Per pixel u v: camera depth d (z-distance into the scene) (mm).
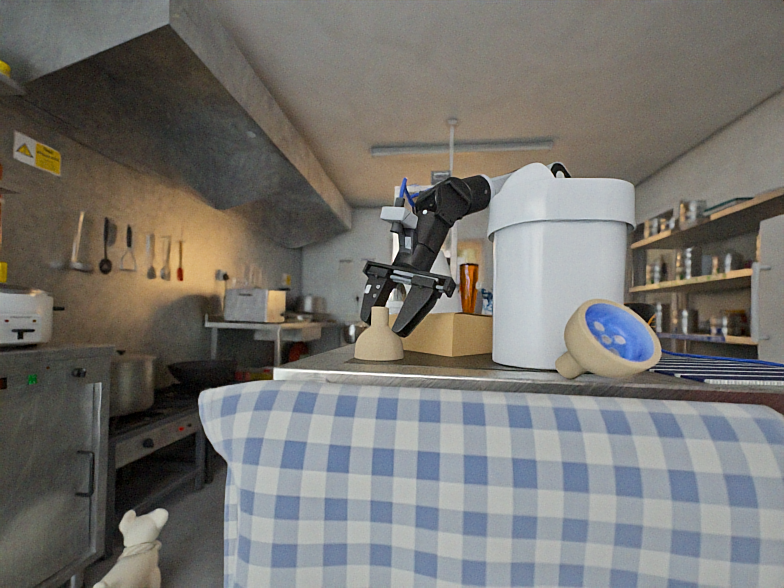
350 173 2978
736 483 189
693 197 2398
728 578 186
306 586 212
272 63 1708
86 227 1496
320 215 3479
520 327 354
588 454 202
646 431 205
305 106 2049
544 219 335
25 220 1271
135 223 1741
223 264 2484
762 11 1361
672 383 289
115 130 1583
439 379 306
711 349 2212
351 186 3270
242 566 215
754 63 1629
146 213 1807
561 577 202
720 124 2124
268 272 3096
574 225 339
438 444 213
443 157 2644
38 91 1273
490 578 201
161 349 1930
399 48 1593
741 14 1377
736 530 185
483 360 418
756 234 1924
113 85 1568
